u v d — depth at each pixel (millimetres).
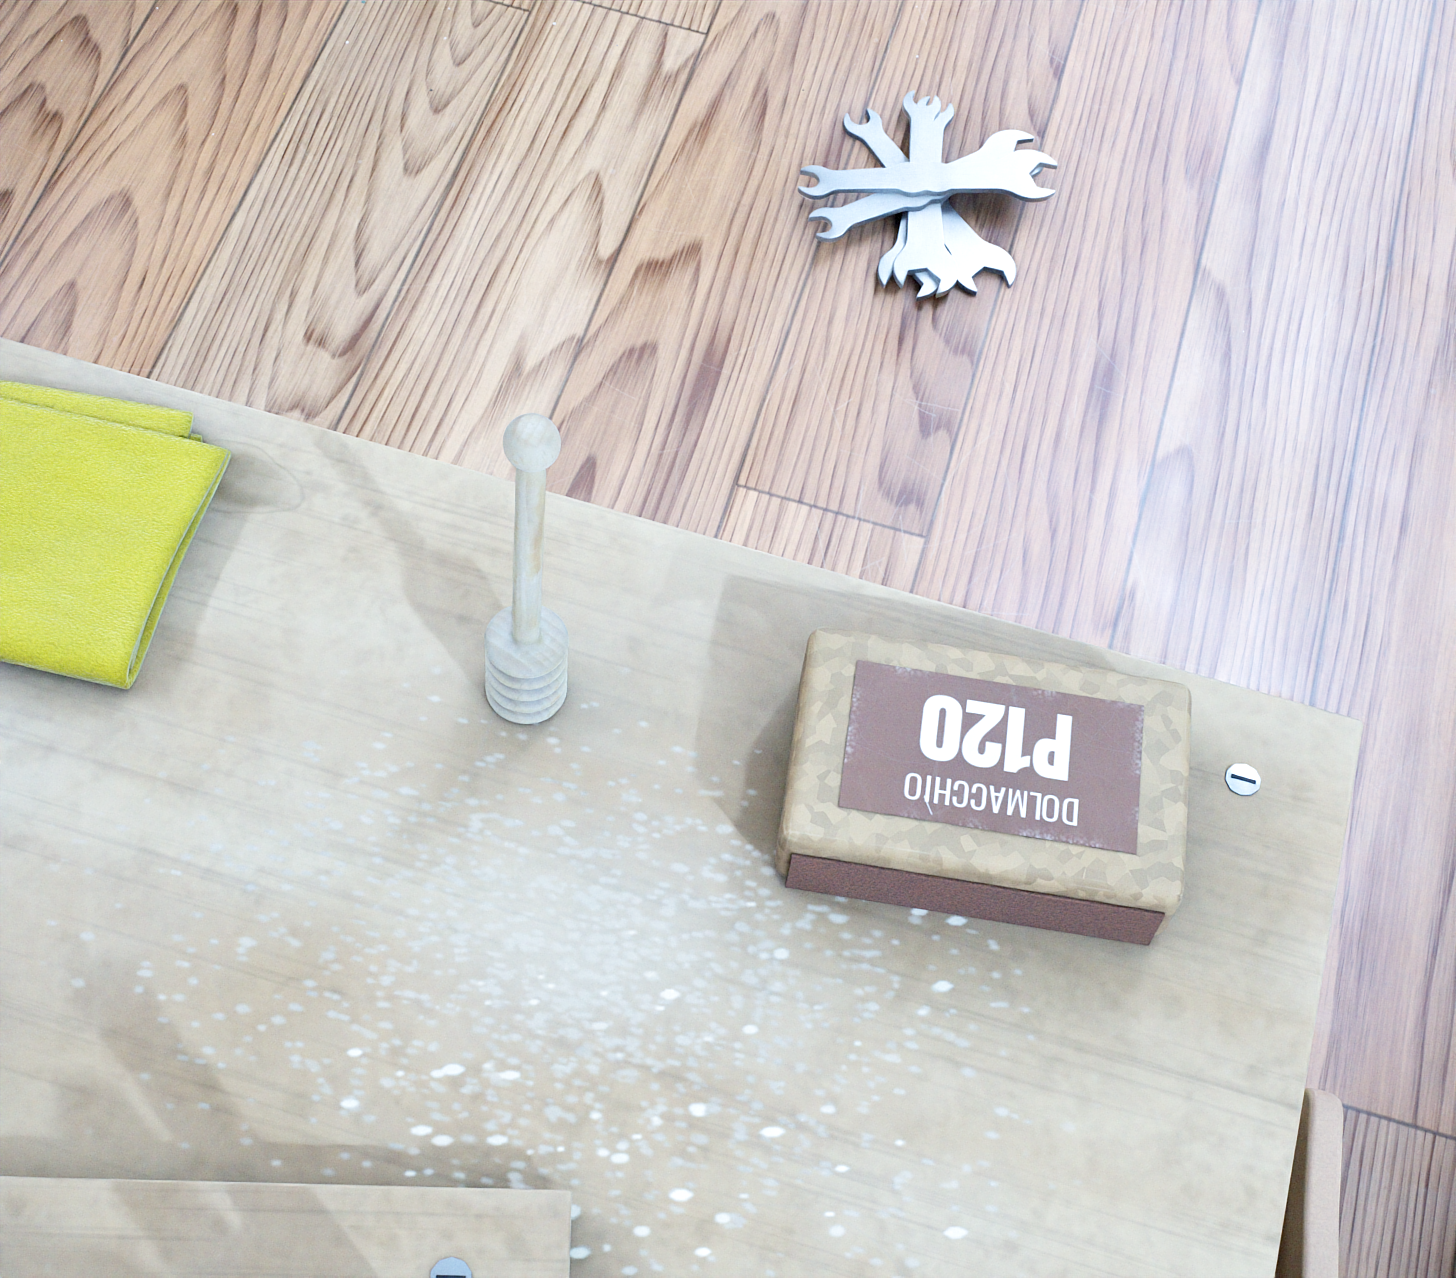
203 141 1674
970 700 562
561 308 1618
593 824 567
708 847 565
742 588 604
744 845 566
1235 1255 522
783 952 552
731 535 1530
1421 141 1756
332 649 587
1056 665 570
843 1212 521
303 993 539
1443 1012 1389
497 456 1550
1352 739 594
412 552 603
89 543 588
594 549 608
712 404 1584
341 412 1559
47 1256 492
